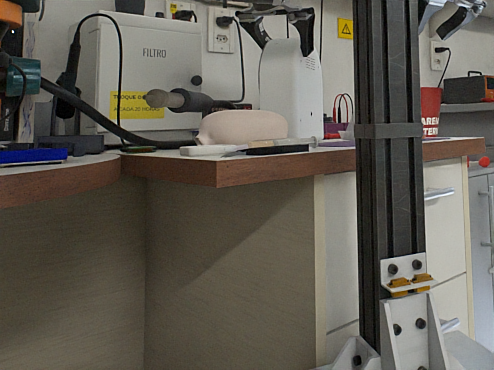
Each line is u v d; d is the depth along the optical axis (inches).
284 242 28.28
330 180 27.64
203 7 50.73
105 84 35.10
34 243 36.11
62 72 38.68
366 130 21.82
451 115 71.91
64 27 41.35
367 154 21.87
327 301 26.73
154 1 47.09
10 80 25.24
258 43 36.81
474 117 69.17
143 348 40.91
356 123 23.11
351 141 36.32
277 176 23.69
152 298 40.23
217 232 33.58
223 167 21.67
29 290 35.64
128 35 36.55
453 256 35.44
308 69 36.74
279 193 28.88
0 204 17.29
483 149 37.45
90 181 21.93
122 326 39.90
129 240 40.85
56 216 37.25
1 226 34.79
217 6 51.91
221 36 51.84
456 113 71.32
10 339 34.60
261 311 29.48
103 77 35.05
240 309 31.08
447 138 36.43
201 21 50.44
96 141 29.75
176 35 39.24
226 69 52.03
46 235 36.69
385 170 21.59
